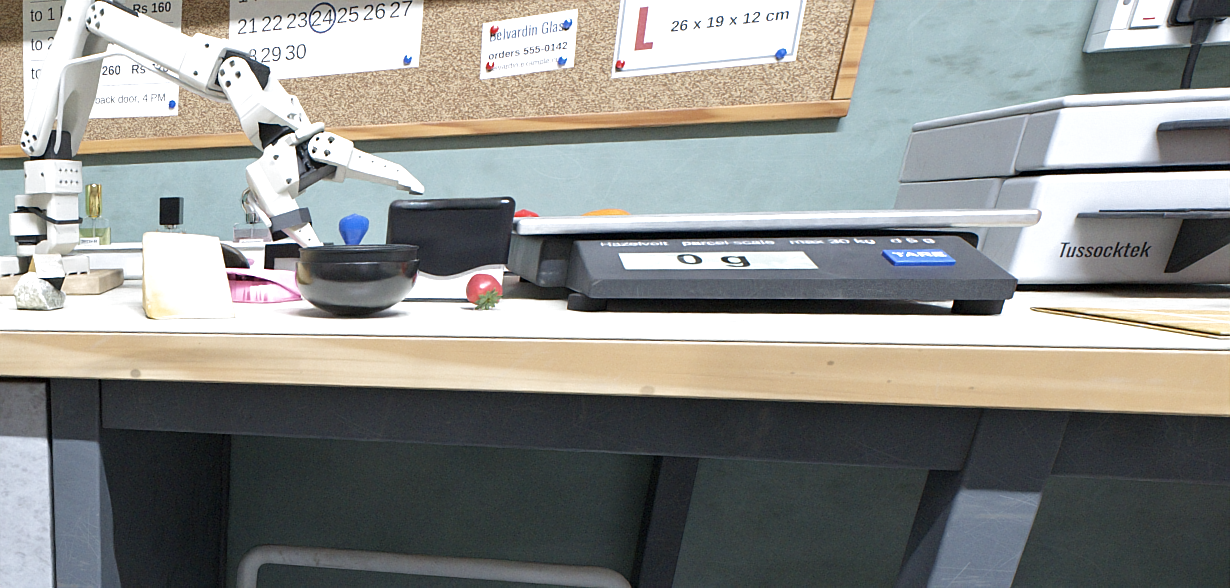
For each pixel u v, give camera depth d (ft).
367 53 3.363
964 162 2.443
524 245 2.534
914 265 1.829
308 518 4.049
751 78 3.034
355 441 3.873
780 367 1.574
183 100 3.620
